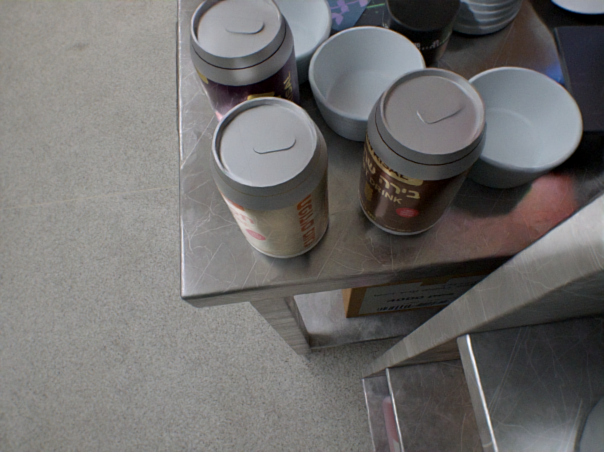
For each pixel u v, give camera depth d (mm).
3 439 1119
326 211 284
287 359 1156
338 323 1007
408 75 233
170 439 1099
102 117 1482
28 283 1274
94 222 1336
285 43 257
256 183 216
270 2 259
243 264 318
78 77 1553
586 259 121
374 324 1002
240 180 213
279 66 258
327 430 1088
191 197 340
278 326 638
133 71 1550
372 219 307
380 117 228
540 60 372
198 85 381
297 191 221
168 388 1144
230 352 1170
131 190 1371
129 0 1683
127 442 1101
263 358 1160
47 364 1184
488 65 373
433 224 304
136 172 1394
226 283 313
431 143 219
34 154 1441
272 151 221
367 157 252
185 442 1094
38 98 1527
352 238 321
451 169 222
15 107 1518
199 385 1143
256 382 1139
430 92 231
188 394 1136
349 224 325
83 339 1204
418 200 251
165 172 1389
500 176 300
